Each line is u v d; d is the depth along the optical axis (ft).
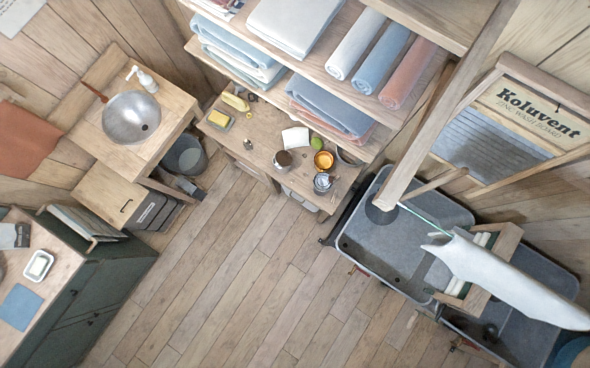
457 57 2.523
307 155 4.790
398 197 1.467
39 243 4.506
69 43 4.028
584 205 3.199
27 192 4.756
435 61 2.471
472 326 5.070
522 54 2.176
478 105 2.631
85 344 6.202
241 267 6.965
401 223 5.405
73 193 5.431
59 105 4.353
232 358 6.602
